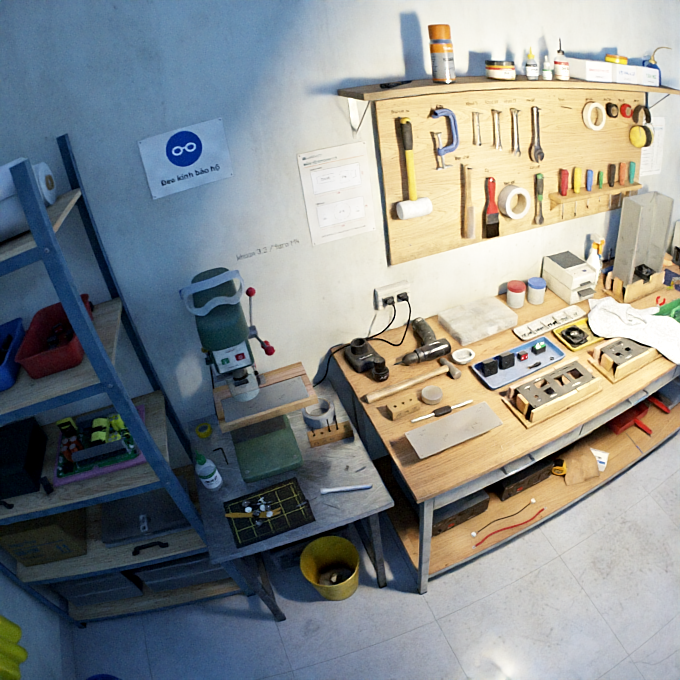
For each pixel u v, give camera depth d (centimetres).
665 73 145.8
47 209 95.4
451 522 162.9
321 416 150.3
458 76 125.6
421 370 149.2
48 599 148.3
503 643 137.9
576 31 125.6
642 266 167.8
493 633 142.5
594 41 129.5
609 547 159.7
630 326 142.6
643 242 162.8
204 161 117.2
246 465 138.7
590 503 180.7
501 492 169.9
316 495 130.1
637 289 159.3
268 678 138.7
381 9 107.6
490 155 141.1
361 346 153.2
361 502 126.1
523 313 166.3
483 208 151.6
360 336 167.5
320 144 125.7
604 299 163.8
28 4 74.5
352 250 147.8
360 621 157.0
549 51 128.0
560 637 133.3
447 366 145.6
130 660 143.4
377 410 137.5
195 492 161.2
